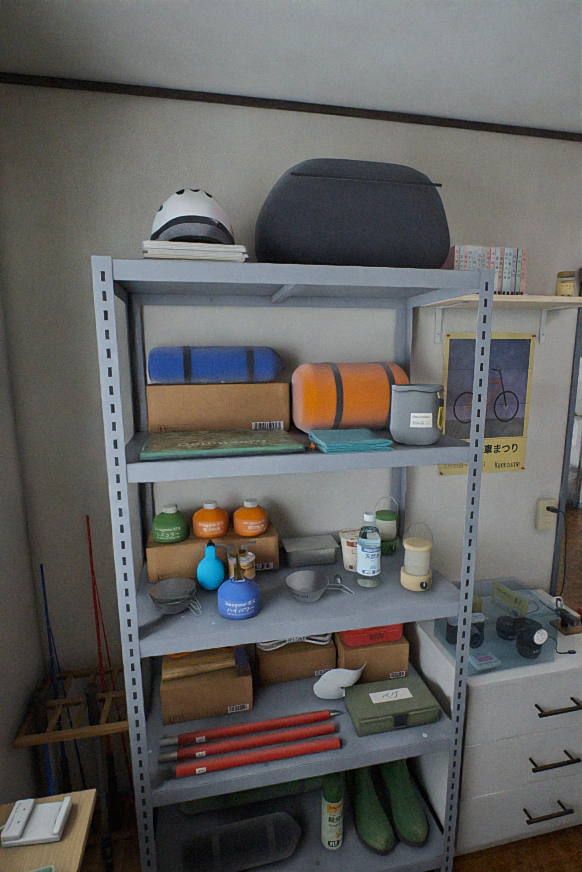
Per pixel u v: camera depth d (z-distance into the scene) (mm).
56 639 1452
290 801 1509
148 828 1115
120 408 935
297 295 1388
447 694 1399
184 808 1419
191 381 1285
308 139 1352
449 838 1325
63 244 1267
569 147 1524
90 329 1319
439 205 1133
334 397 1236
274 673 1471
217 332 1393
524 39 1058
